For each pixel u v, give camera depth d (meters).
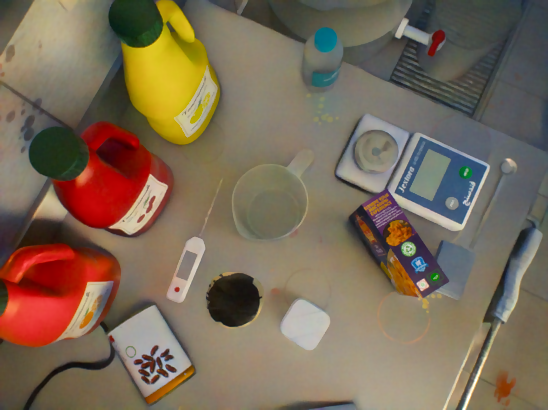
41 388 0.682
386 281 0.693
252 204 0.718
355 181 0.694
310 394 0.672
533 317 1.502
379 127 0.703
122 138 0.552
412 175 0.676
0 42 0.179
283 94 0.743
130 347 0.619
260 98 0.744
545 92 1.615
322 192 0.717
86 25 0.581
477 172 0.673
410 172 0.676
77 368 0.689
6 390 0.687
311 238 0.707
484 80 1.371
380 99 0.737
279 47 0.756
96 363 0.689
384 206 0.580
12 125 0.539
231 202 0.719
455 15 1.406
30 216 0.644
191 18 0.769
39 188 0.645
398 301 0.688
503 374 1.478
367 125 0.704
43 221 0.671
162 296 0.701
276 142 0.732
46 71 0.551
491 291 0.686
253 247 0.708
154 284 0.704
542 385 1.469
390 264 0.623
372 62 1.042
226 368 0.682
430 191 0.671
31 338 0.533
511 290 0.743
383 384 0.671
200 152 0.733
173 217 0.719
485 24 1.385
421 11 1.057
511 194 0.707
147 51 0.513
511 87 1.622
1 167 0.554
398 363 0.675
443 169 0.675
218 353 0.685
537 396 1.465
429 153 0.679
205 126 0.727
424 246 0.571
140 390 0.624
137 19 0.482
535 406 1.462
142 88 0.560
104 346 0.692
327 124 0.733
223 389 0.677
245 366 0.681
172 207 0.721
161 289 0.702
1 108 0.511
